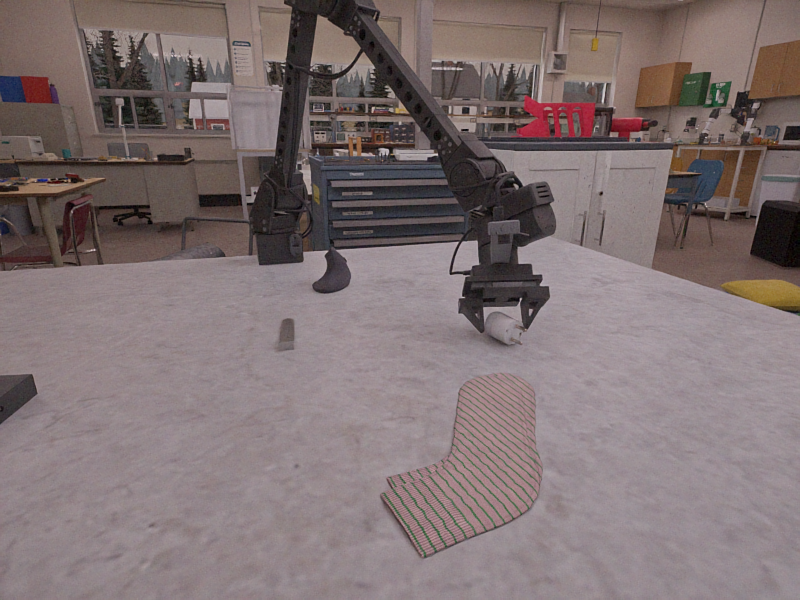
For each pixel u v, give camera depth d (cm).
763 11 669.1
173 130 687.7
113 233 523.1
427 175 195.6
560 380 57.7
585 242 211.6
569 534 35.6
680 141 743.5
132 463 42.9
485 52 769.0
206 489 39.8
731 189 611.5
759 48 677.6
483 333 71.2
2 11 590.6
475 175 68.6
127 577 32.0
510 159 192.2
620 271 104.1
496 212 59.8
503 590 31.2
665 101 795.2
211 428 47.9
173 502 38.4
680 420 49.9
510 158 192.1
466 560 33.3
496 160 72.3
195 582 31.6
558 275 100.9
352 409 51.3
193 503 38.3
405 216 198.2
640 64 839.3
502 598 30.7
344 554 33.7
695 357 64.0
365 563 33.0
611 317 77.8
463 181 70.2
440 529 35.4
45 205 256.9
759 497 39.5
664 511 37.9
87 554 33.8
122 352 64.3
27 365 60.7
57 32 610.1
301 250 107.8
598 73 832.4
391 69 79.5
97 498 38.8
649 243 221.2
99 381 56.8
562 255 117.7
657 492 39.8
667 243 494.3
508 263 68.1
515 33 773.2
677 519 37.1
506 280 66.8
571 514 37.4
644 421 49.6
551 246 127.1
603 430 48.0
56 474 41.5
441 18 727.2
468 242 131.3
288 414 50.3
